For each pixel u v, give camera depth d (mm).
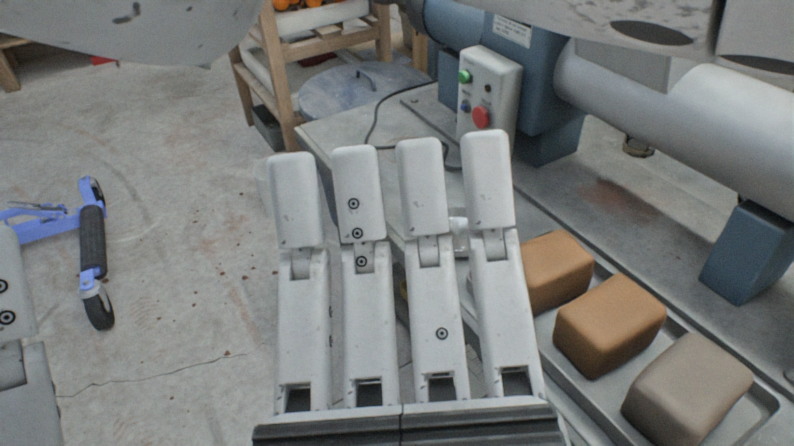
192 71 2781
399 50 2284
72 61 2958
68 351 1403
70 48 52
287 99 1675
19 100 2600
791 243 597
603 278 694
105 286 1584
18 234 1663
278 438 119
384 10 1678
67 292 1571
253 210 1840
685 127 604
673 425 485
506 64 772
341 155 150
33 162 2147
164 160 2116
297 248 157
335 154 151
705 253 720
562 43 728
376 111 1081
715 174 600
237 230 1760
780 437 531
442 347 140
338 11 1658
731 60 52
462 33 886
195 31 57
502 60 783
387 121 1061
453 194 865
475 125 860
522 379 137
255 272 1603
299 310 149
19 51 2973
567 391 571
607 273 684
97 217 1668
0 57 2568
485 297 144
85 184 1757
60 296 1560
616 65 661
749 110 556
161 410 1257
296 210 153
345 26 3202
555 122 824
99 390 1307
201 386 1303
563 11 50
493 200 149
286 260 158
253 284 1564
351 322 146
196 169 2055
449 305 145
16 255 126
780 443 527
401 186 152
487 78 785
